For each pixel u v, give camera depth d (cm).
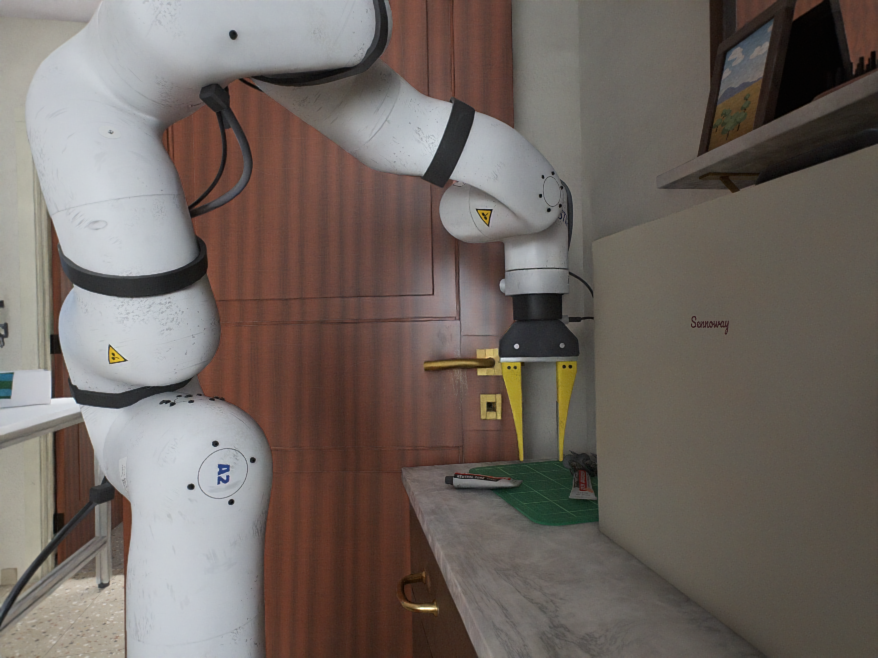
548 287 66.9
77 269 37.9
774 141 63.2
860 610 35.5
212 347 42.6
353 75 45.8
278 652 116.5
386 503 114.5
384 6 43.7
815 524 38.5
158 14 34.0
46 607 240.6
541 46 138.8
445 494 85.8
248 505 42.2
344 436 114.7
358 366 114.4
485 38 111.9
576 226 140.1
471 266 112.3
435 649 76.8
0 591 257.3
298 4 39.1
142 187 38.7
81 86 40.9
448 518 75.1
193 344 40.9
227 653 41.4
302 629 116.1
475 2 112.1
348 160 115.0
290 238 116.1
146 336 39.1
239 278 117.1
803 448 39.2
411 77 113.8
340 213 115.2
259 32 37.5
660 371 55.7
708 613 49.6
